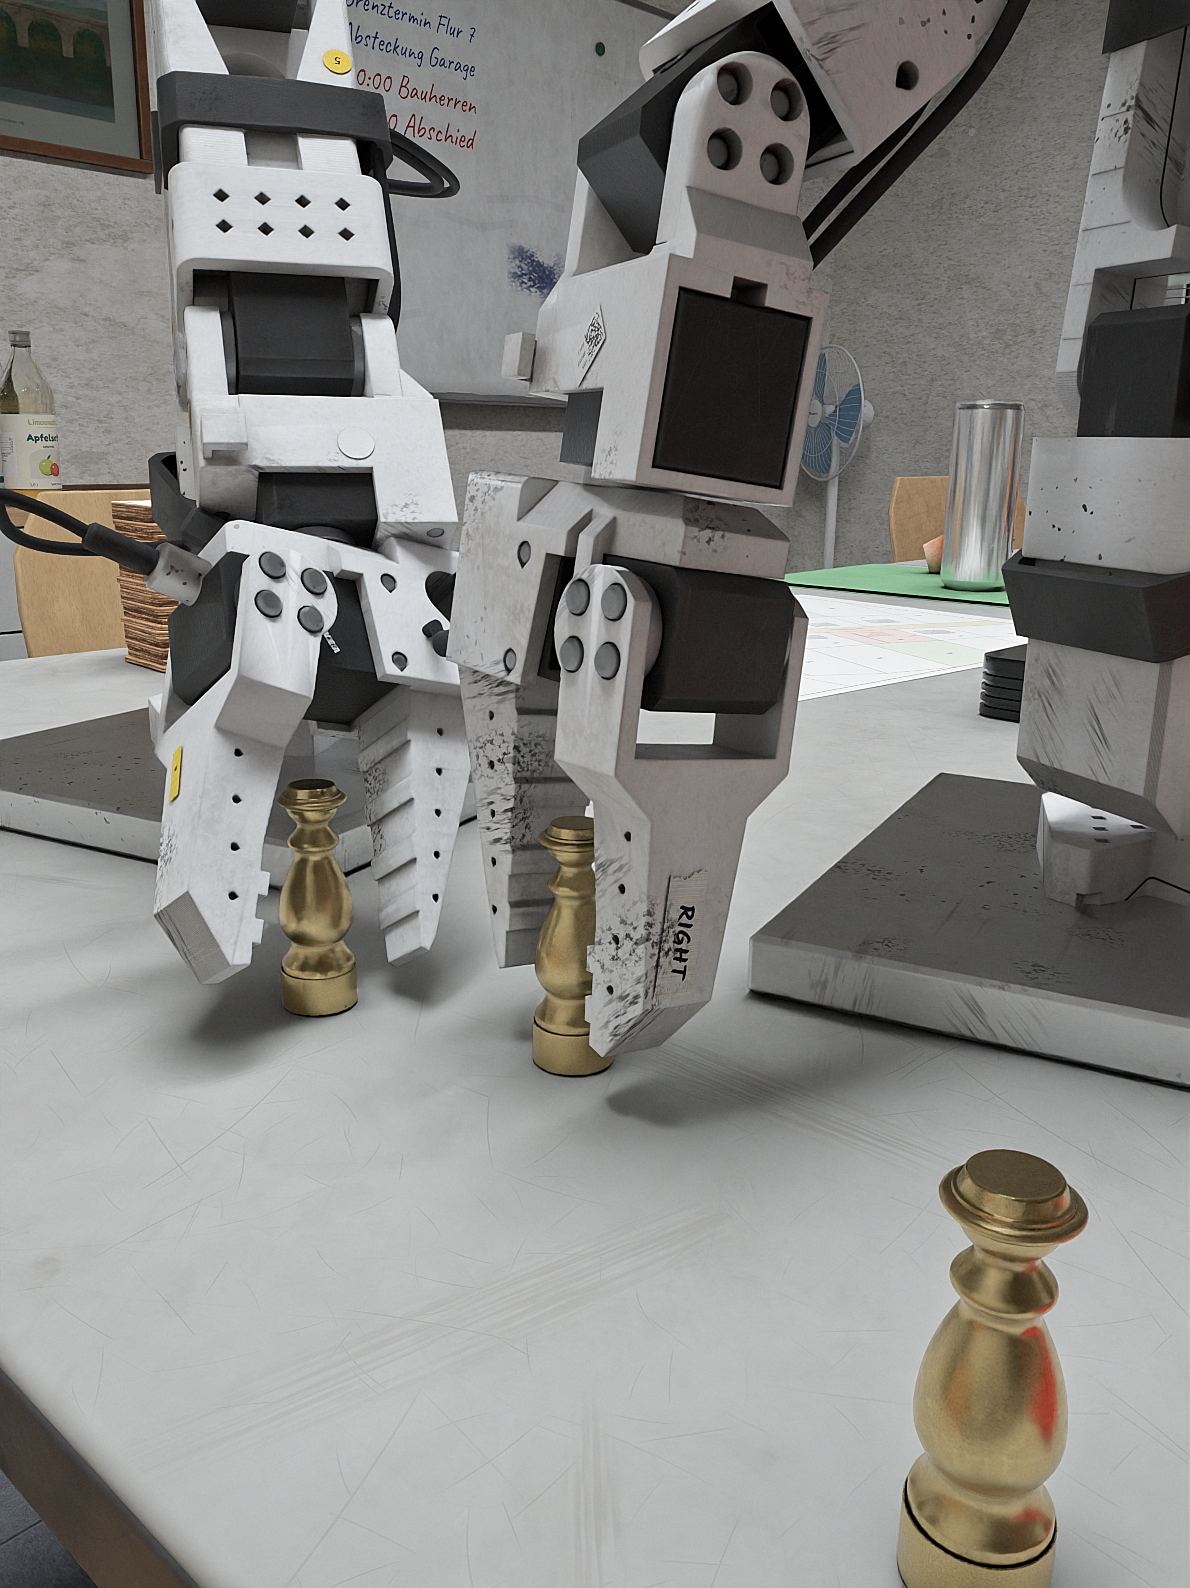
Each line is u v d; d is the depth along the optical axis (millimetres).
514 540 247
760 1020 288
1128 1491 160
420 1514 155
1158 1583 147
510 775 262
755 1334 187
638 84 3381
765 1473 162
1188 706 285
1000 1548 138
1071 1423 171
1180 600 273
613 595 217
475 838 416
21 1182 222
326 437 312
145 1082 257
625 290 219
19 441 2062
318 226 330
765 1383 177
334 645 292
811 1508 156
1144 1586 146
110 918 343
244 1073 261
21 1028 279
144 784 416
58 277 2411
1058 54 3603
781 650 235
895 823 386
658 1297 195
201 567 287
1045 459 305
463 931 338
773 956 296
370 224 334
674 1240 208
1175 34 285
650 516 224
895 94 219
